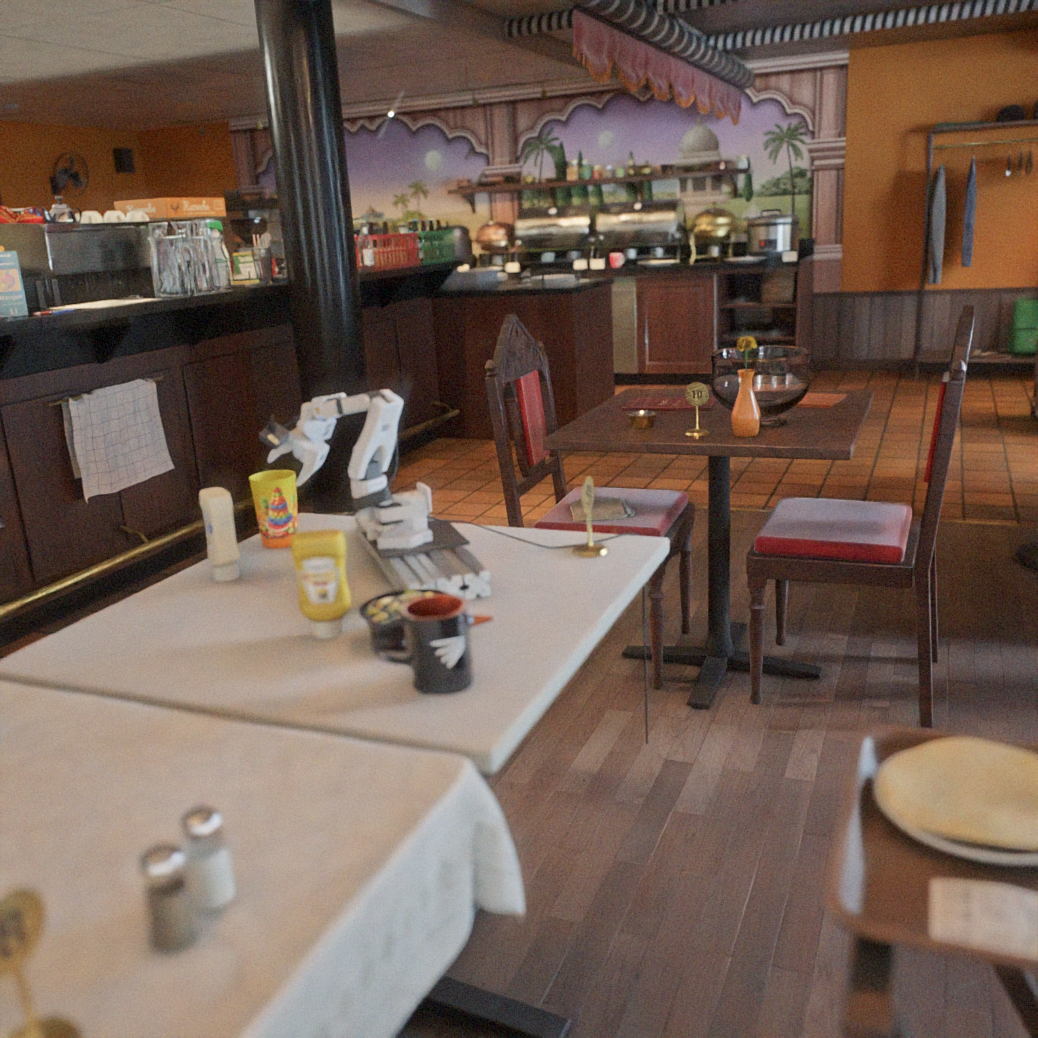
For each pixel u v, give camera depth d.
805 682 2.813
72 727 1.169
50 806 1.008
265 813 0.974
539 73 7.499
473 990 1.711
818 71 7.363
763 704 2.703
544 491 4.935
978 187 7.184
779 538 2.569
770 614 3.293
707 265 7.241
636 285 7.519
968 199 6.760
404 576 1.489
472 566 1.518
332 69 3.974
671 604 3.426
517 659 1.282
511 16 5.330
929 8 5.652
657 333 7.563
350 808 0.973
